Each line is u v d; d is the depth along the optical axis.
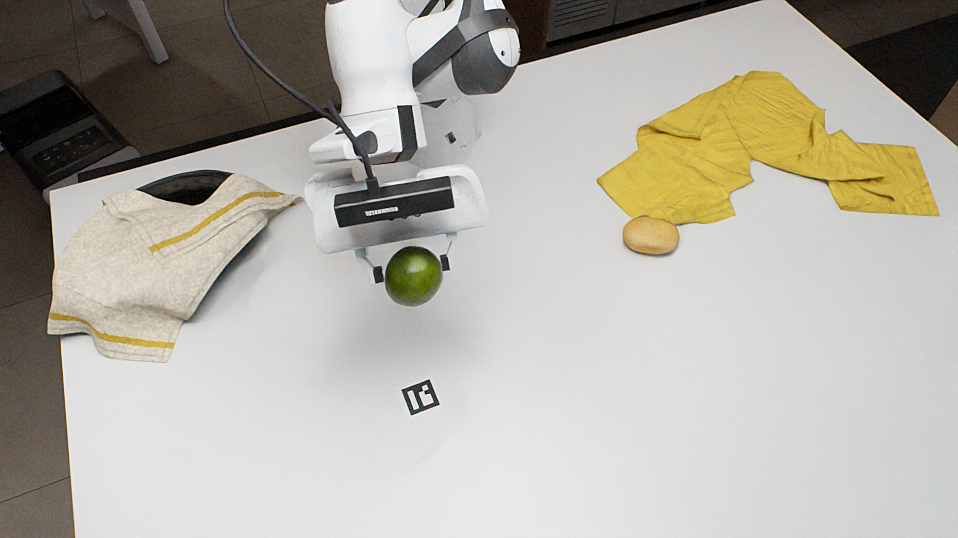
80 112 1.821
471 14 0.706
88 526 0.892
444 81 0.749
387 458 0.953
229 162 1.286
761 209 1.239
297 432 0.973
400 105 0.706
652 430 0.984
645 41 1.531
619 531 0.900
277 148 1.310
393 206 0.687
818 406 1.011
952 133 2.254
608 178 1.257
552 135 1.345
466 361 1.045
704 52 1.511
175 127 2.357
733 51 1.515
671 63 1.486
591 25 2.508
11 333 1.865
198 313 1.087
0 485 1.621
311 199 0.753
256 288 1.118
